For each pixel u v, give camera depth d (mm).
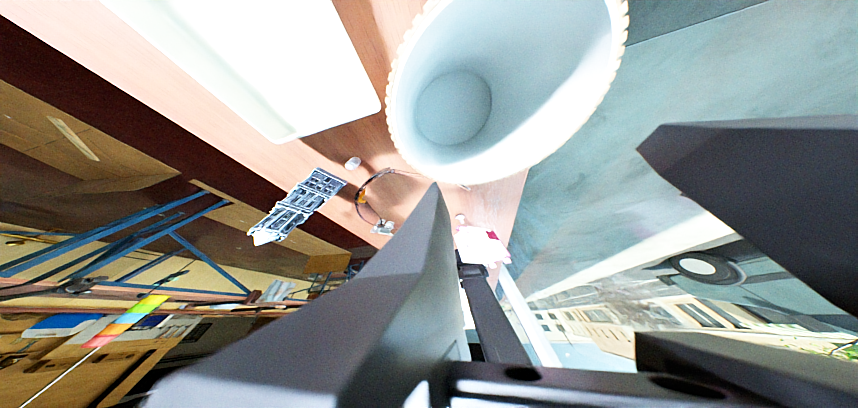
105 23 102
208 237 2015
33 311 1570
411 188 238
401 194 249
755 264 2328
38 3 95
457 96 138
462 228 303
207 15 99
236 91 126
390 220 314
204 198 1391
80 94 751
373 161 196
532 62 88
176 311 2296
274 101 138
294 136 142
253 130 161
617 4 52
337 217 300
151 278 2262
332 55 115
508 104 125
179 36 103
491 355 196
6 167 1077
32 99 759
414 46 59
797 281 2070
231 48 111
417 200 263
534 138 108
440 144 175
